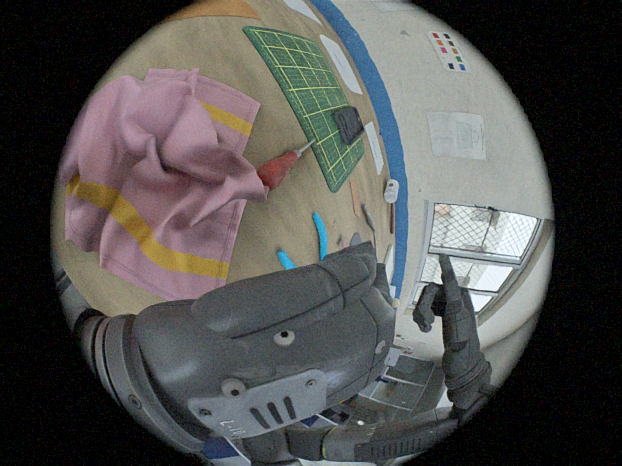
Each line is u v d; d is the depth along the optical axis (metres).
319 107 0.221
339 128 0.264
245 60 0.108
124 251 0.064
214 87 0.097
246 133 0.139
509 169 0.192
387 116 0.510
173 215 0.087
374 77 0.401
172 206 0.098
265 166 0.141
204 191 0.111
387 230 0.659
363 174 0.381
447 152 0.427
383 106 0.485
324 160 0.242
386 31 0.173
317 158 0.228
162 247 0.082
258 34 0.096
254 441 0.067
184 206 0.093
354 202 0.341
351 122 0.308
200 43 0.055
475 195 0.423
